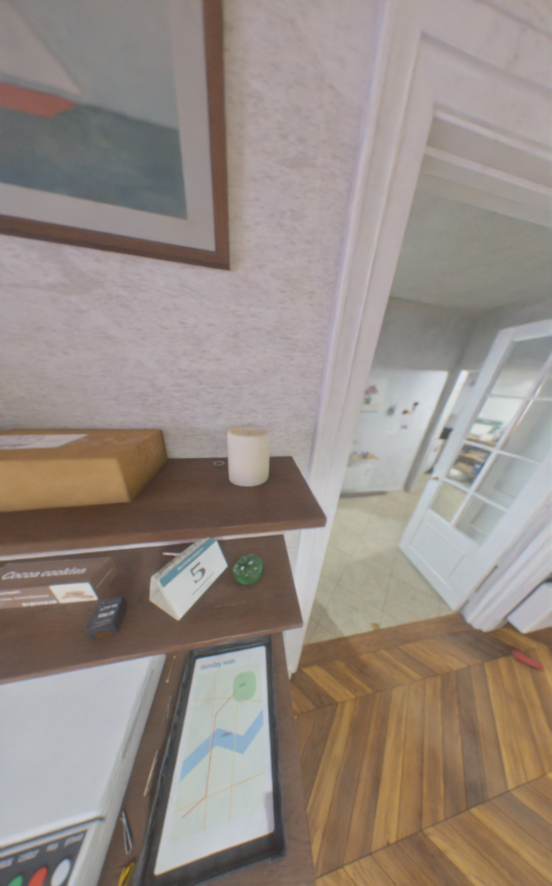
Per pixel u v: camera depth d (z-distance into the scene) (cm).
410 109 26.9
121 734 42.1
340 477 53.0
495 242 110.1
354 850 66.2
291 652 93.0
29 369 32.2
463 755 84.7
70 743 40.8
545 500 98.0
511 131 29.7
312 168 28.1
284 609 39.4
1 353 30.7
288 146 26.8
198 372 36.7
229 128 25.3
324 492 53.2
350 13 23.3
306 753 83.2
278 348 37.4
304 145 27.1
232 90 24.1
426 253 121.9
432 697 100.3
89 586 37.4
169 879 35.4
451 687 104.1
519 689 104.7
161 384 36.5
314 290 34.4
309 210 29.9
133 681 49.5
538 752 86.4
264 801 42.1
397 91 25.5
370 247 32.1
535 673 111.1
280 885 35.5
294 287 33.7
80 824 34.4
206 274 31.0
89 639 33.3
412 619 134.1
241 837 38.7
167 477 34.4
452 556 142.2
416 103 26.8
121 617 35.8
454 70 26.1
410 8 22.9
